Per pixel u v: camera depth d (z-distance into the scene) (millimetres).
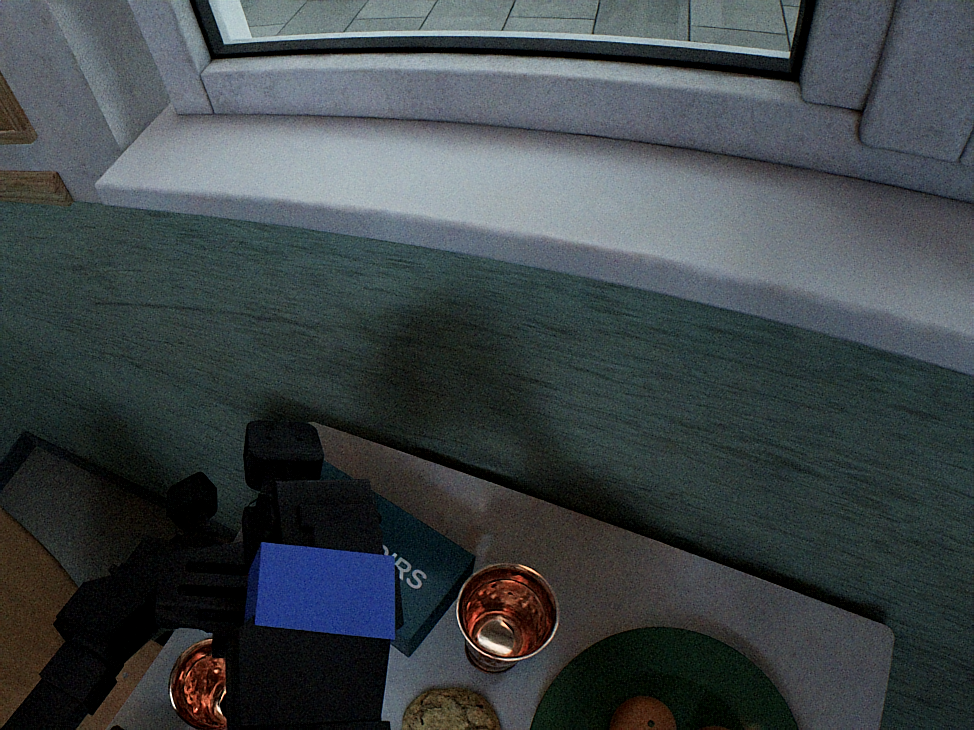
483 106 420
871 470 300
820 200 254
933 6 148
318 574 248
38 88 653
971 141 166
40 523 1861
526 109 396
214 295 768
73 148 705
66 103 647
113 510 1772
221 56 583
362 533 255
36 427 1888
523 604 501
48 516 1864
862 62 202
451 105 439
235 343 825
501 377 546
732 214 285
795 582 422
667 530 518
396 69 448
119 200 630
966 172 184
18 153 782
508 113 409
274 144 541
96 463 1785
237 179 533
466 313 519
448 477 668
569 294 424
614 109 346
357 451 745
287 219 501
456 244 404
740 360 344
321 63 499
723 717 384
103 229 806
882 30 183
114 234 800
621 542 526
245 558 332
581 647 494
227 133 586
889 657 320
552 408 526
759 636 404
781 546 413
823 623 372
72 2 558
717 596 445
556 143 388
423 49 442
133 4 560
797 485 363
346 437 764
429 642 575
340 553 251
